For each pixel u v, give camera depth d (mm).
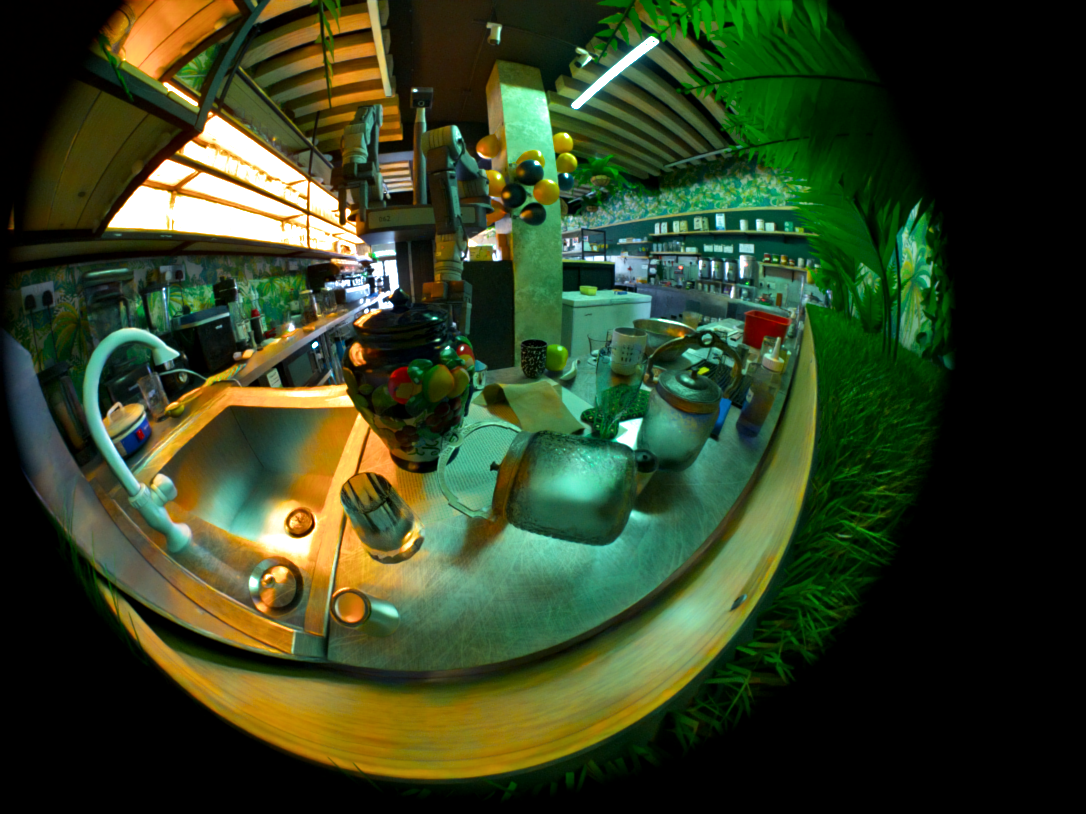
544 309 1798
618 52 686
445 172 420
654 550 121
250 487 357
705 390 200
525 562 154
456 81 1448
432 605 105
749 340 552
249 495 334
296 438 470
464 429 279
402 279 875
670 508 164
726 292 2051
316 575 105
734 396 310
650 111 1206
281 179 1232
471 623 87
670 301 2923
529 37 832
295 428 464
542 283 1740
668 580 116
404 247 846
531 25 693
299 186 1490
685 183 2469
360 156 402
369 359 230
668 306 2976
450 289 494
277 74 530
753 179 1189
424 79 1362
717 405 180
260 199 930
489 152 1515
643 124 1463
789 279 1048
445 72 1296
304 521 336
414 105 614
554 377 587
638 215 3840
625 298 1980
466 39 882
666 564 96
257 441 439
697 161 1725
